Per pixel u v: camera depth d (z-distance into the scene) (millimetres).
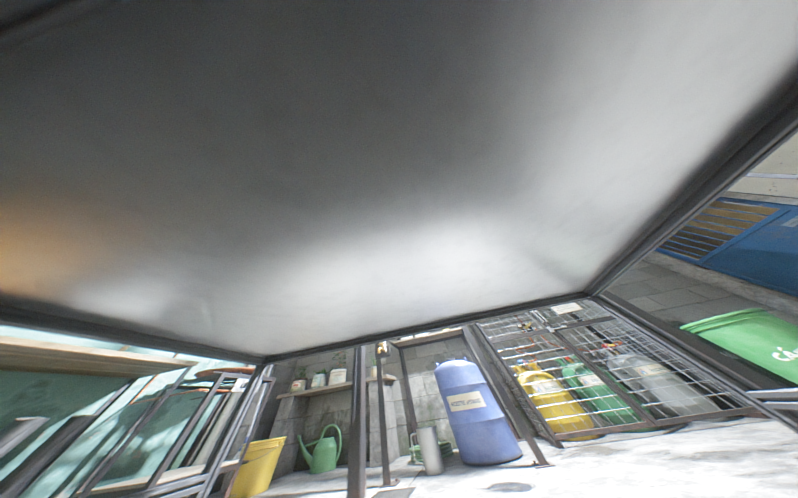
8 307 428
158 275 419
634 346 1569
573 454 875
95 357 854
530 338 1815
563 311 1578
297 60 202
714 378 519
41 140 224
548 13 199
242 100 220
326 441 1467
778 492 435
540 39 213
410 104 243
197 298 504
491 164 320
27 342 705
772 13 222
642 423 970
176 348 664
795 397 403
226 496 950
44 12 155
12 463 782
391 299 653
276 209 333
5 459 774
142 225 323
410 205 363
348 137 263
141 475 1042
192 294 488
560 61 230
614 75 248
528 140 298
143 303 490
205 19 175
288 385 2125
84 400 984
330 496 863
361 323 783
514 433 1331
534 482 674
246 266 434
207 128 235
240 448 1381
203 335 678
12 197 266
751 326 975
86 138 228
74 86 195
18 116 206
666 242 2987
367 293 600
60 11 156
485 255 524
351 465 716
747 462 576
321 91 223
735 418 993
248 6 172
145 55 186
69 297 437
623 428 974
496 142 294
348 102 234
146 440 1106
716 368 523
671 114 296
